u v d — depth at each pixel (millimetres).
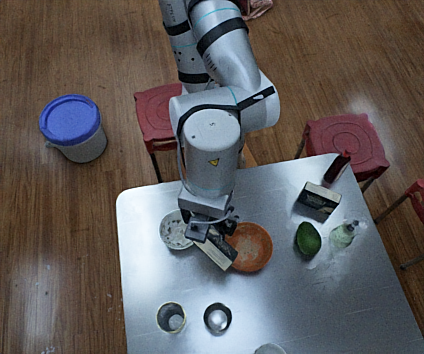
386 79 2330
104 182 2001
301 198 1107
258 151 2088
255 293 1012
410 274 1769
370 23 2563
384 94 2274
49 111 1913
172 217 1080
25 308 1703
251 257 1050
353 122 1610
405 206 1931
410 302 1710
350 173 1183
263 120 714
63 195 1966
